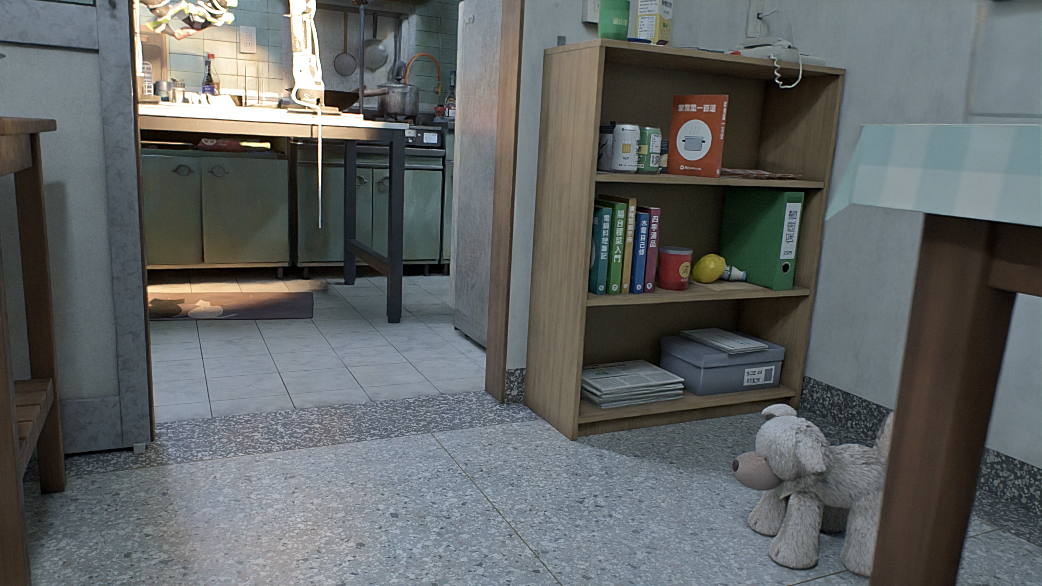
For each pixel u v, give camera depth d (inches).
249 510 56.93
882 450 54.28
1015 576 53.54
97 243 61.74
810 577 52.00
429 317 120.37
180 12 107.30
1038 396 62.93
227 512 56.46
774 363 85.33
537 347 79.37
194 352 95.30
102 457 64.47
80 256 61.42
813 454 50.46
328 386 85.38
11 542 41.87
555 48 73.14
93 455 64.76
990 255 19.25
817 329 84.21
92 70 59.10
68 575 47.65
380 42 159.62
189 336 102.32
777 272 81.06
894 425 21.81
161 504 57.11
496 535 55.27
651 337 88.54
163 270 146.60
